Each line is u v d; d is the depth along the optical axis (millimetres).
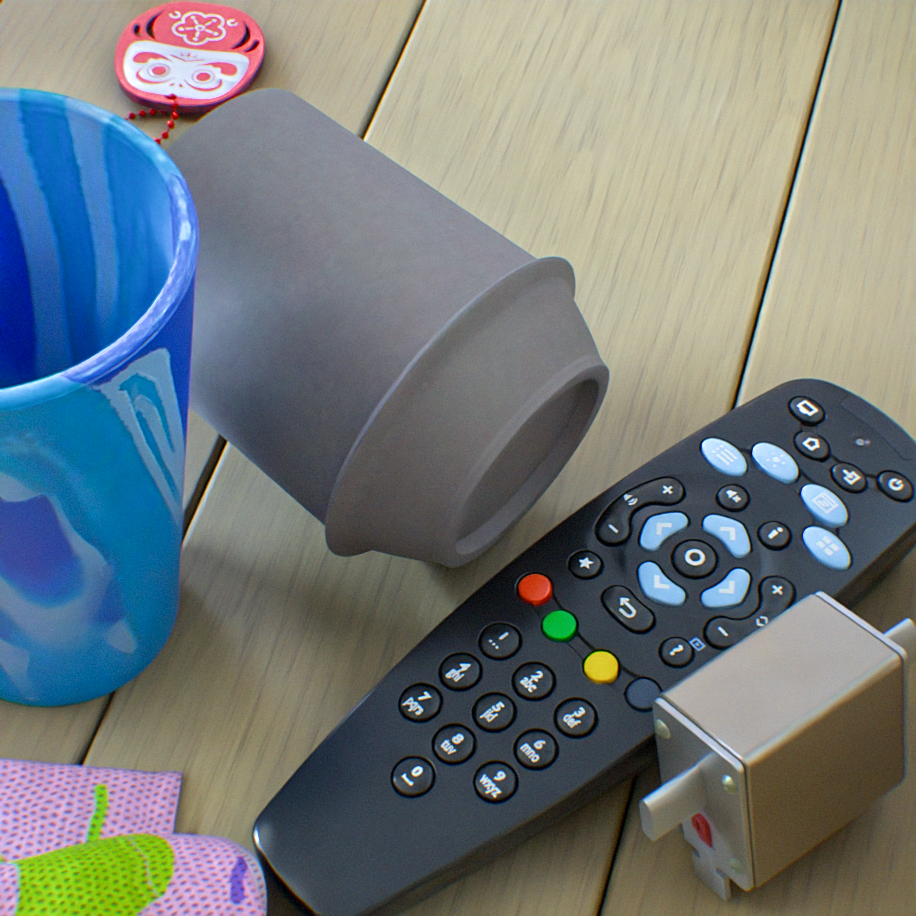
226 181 493
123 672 509
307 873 471
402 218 492
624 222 617
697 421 573
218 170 495
